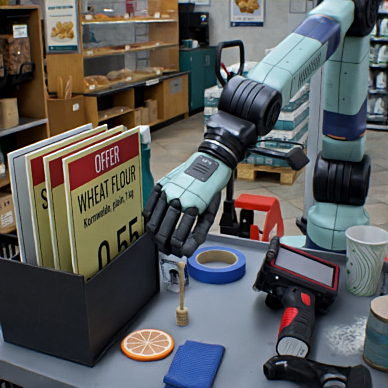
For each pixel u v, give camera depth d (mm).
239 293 919
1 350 758
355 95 1000
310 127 1296
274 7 7061
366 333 713
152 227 676
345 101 1016
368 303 873
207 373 689
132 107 5625
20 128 3073
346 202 1127
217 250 1033
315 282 830
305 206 1367
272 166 4325
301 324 735
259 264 1025
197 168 690
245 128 703
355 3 897
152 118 6183
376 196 3949
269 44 7258
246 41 7380
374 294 901
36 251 706
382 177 4413
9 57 2983
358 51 964
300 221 1392
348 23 888
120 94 5636
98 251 744
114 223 780
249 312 858
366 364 715
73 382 659
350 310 854
